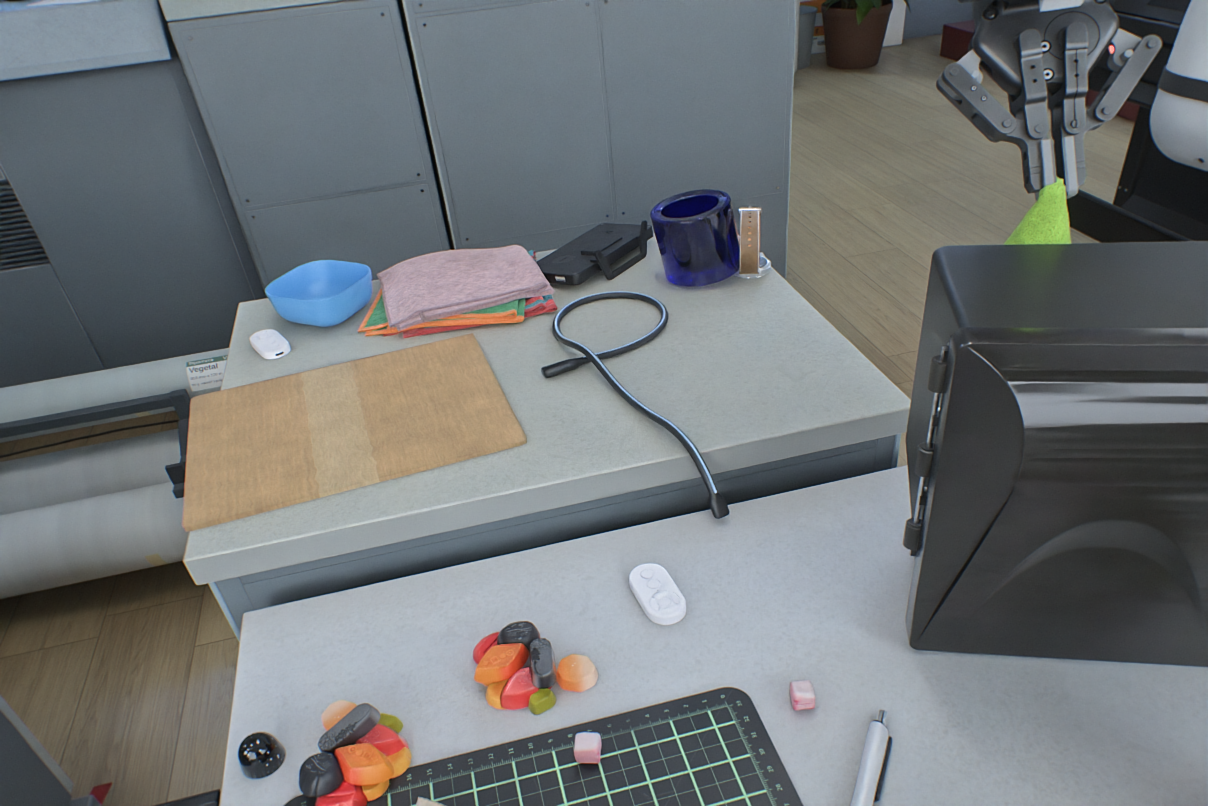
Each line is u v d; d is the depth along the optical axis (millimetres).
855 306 2620
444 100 1997
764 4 2049
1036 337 453
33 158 1978
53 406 1751
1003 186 3317
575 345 853
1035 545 524
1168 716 541
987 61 553
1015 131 553
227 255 2207
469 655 625
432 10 1886
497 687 591
